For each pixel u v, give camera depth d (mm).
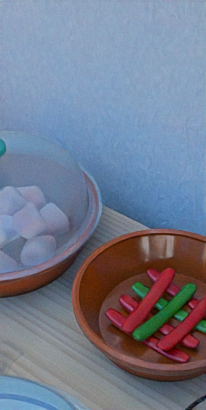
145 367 543
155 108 703
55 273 651
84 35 712
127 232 725
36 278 632
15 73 817
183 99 673
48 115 820
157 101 696
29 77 805
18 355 607
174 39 640
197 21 613
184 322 611
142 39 665
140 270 667
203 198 728
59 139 831
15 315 642
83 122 786
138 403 569
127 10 658
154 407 566
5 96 854
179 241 661
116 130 758
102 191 832
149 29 653
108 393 576
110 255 651
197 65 640
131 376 589
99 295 639
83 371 593
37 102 820
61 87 778
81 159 825
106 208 755
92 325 601
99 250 641
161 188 762
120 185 804
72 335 623
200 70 640
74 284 609
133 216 820
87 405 568
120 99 728
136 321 608
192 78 652
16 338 621
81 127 793
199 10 606
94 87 744
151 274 652
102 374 591
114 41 690
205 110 662
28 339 620
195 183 724
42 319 638
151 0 633
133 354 596
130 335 608
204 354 595
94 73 732
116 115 745
